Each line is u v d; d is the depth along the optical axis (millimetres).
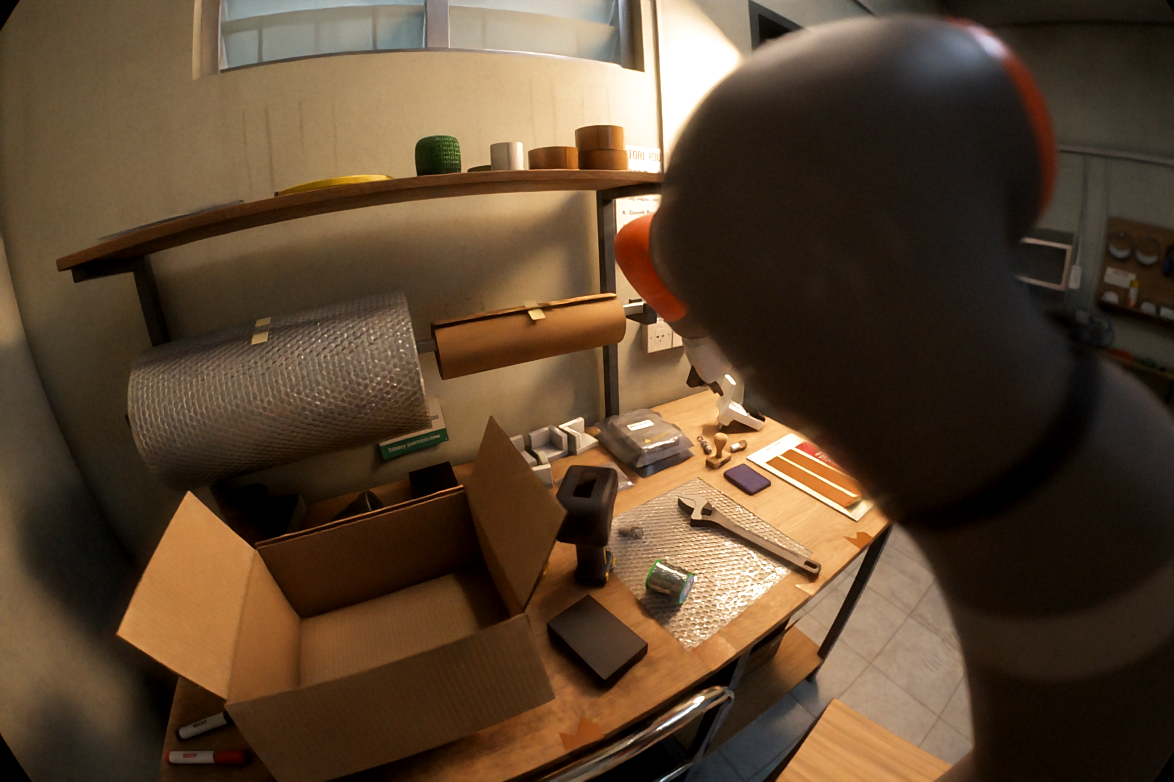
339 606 533
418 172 563
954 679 855
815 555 611
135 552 584
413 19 629
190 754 248
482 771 332
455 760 341
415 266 771
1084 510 68
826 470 823
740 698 887
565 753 357
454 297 832
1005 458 81
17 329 338
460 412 921
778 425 1041
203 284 567
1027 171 87
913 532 118
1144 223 1087
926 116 83
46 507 362
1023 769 72
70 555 392
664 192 139
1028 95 81
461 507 595
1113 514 62
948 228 84
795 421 136
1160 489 54
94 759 228
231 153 520
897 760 342
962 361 84
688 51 882
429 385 865
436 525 582
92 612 398
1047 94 1380
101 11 258
